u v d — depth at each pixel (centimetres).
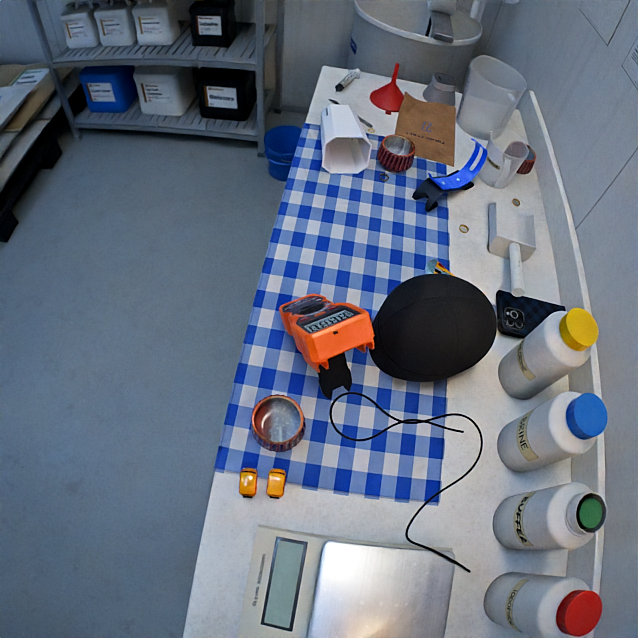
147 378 155.9
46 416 144.0
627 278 61.4
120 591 117.6
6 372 149.9
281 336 72.7
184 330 166.5
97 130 220.1
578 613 36.0
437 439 66.2
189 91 205.5
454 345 59.2
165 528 130.8
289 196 87.4
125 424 146.7
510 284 81.8
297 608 48.7
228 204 198.0
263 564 52.7
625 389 57.3
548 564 56.5
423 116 104.8
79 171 203.8
